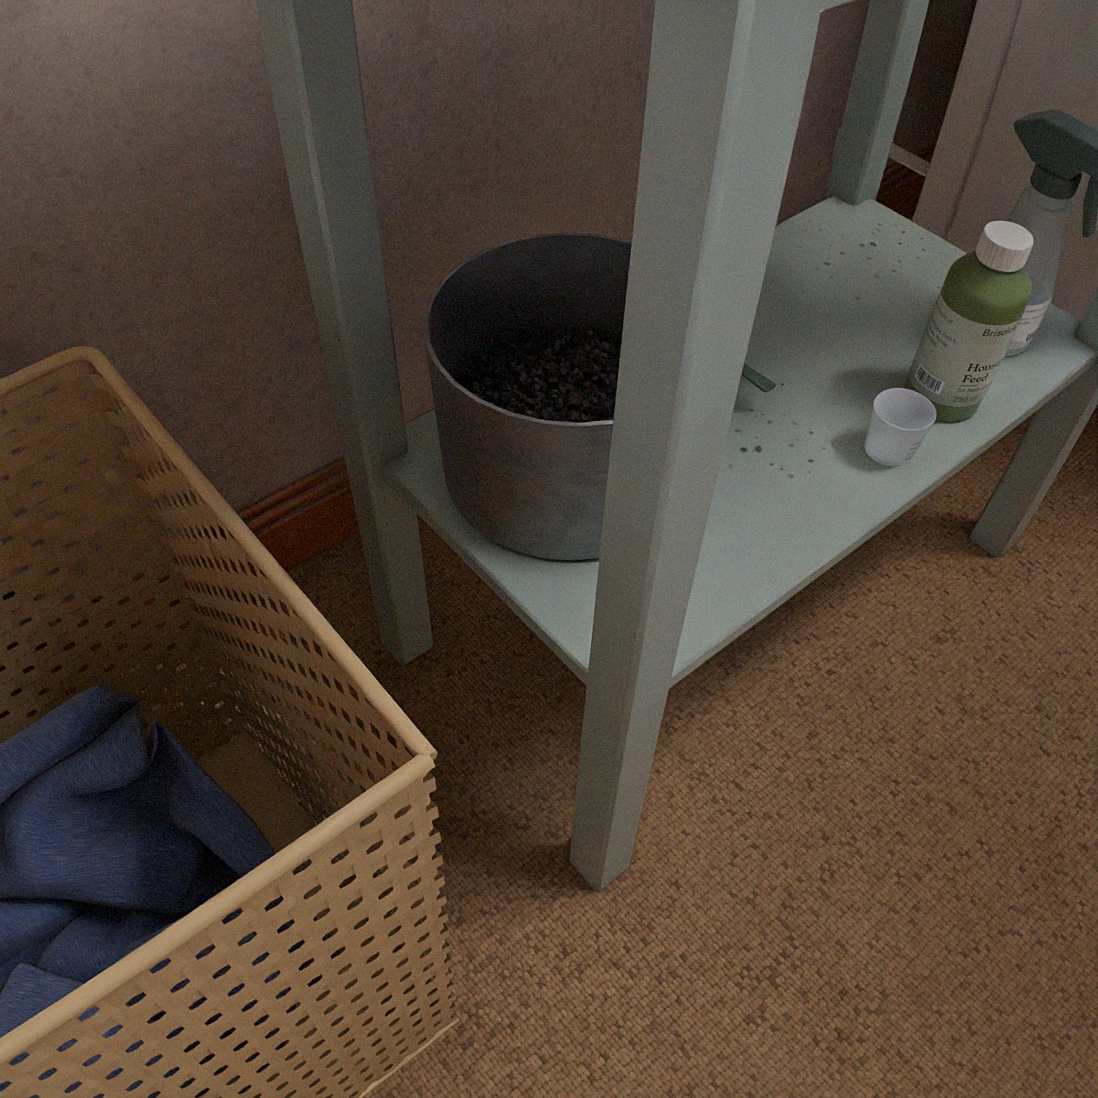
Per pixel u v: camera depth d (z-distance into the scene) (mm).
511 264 658
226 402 808
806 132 1095
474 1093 686
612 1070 696
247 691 719
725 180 300
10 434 543
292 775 753
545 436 552
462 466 618
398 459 705
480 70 764
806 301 818
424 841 444
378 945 496
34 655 650
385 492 723
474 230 866
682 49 283
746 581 639
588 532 622
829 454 710
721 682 893
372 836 405
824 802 823
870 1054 701
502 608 942
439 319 626
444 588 957
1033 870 785
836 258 854
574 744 854
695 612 624
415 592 834
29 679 660
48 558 612
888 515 677
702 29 273
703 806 820
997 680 896
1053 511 1022
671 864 790
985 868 787
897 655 912
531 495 597
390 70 713
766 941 753
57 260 641
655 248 336
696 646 608
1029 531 1005
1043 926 756
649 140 312
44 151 589
